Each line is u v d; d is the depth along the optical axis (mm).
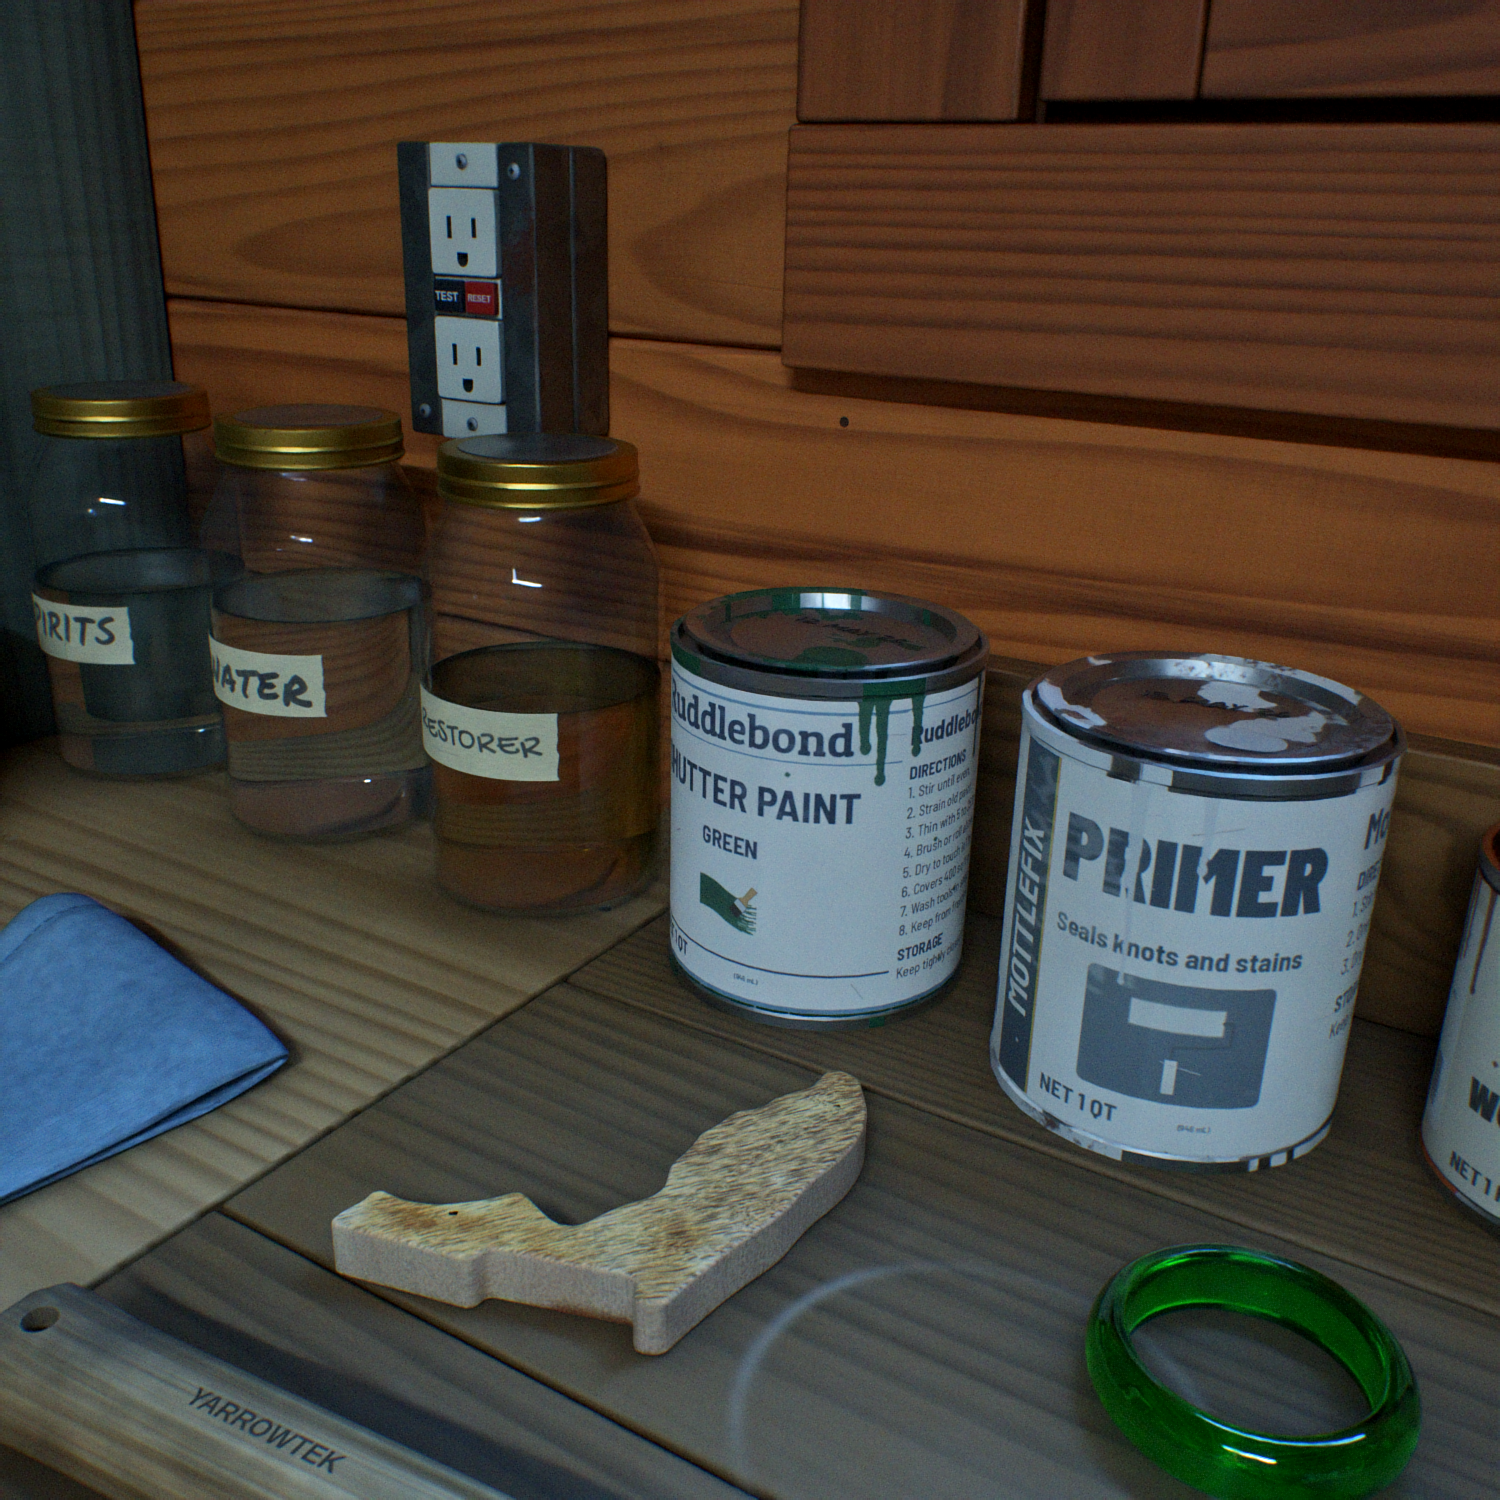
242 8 668
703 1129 437
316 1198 403
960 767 482
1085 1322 366
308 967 522
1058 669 455
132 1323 325
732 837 477
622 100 578
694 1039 484
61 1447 300
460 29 609
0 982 483
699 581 625
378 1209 375
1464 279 428
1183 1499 317
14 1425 307
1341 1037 430
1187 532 510
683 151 571
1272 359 462
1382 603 483
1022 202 489
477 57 608
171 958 493
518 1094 452
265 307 720
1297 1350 359
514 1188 409
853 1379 346
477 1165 419
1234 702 446
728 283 577
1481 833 467
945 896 495
